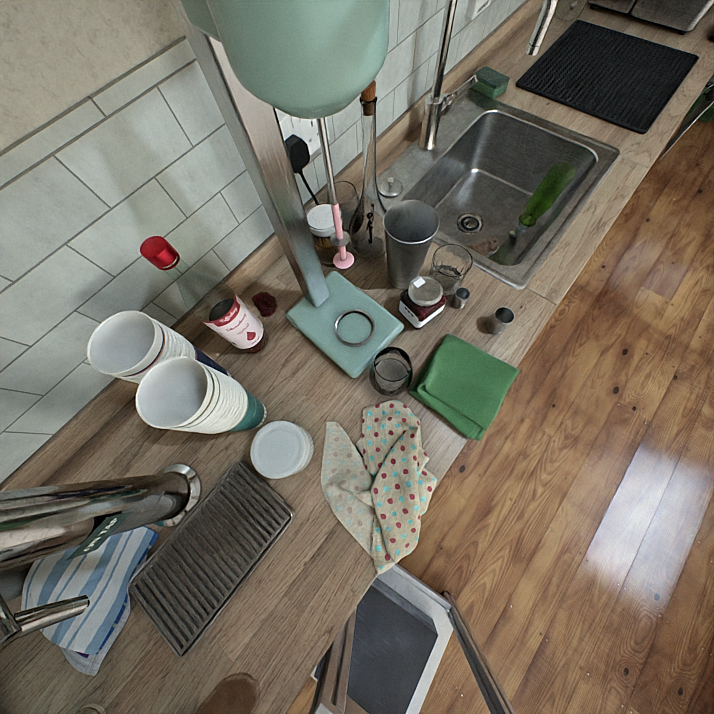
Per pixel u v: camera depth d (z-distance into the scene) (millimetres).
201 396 450
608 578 1194
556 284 634
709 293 1598
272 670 438
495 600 1188
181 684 437
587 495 1298
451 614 1059
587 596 1177
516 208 923
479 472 1352
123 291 462
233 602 469
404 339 608
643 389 1442
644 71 854
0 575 448
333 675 452
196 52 231
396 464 493
